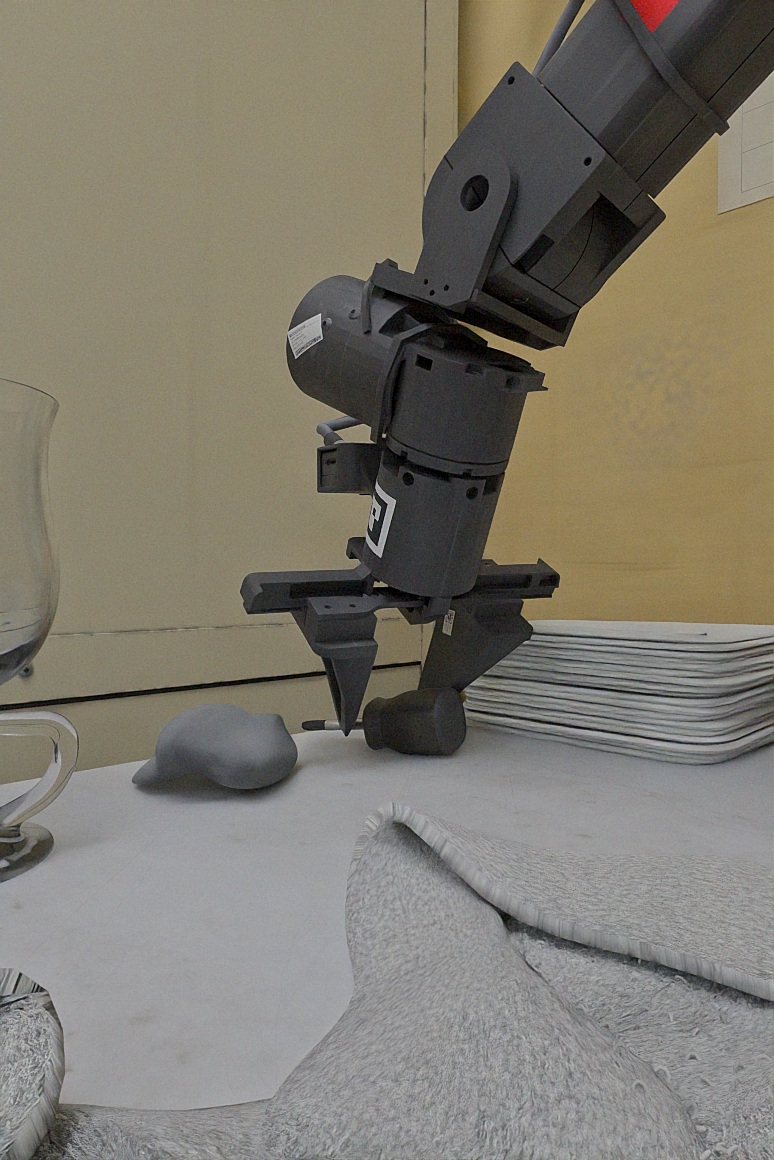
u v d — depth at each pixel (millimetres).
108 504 449
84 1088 138
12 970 124
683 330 582
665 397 592
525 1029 131
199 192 489
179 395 480
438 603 353
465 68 738
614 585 623
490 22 716
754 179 543
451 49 653
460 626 400
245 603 338
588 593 640
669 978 165
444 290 297
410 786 336
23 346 415
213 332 497
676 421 585
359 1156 106
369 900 192
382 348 324
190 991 170
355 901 191
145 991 170
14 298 412
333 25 564
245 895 221
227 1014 161
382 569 352
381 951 173
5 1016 120
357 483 399
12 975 124
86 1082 139
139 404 462
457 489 327
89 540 441
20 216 414
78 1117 116
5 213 408
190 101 484
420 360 326
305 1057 135
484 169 285
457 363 303
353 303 344
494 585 401
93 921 204
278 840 267
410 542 340
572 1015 134
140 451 462
